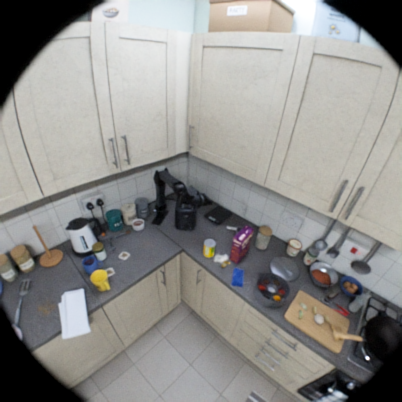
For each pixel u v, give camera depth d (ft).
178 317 6.183
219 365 5.162
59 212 4.047
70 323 2.883
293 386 4.108
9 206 2.461
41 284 3.467
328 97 2.476
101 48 2.473
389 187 2.400
